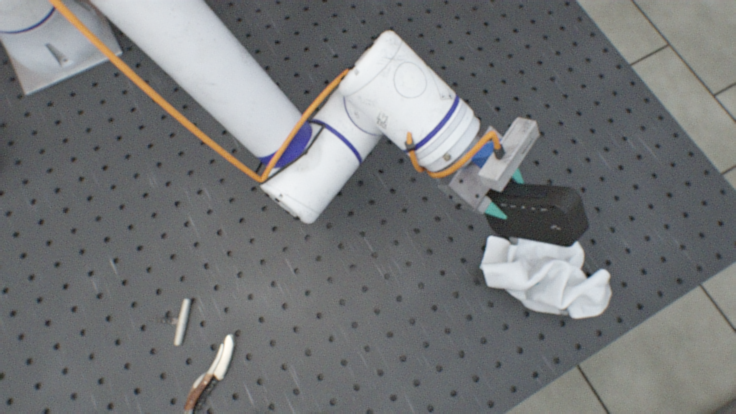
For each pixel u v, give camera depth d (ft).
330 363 2.628
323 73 3.171
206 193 2.911
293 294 2.737
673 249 2.847
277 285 2.751
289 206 1.877
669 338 5.225
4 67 3.148
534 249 2.801
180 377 2.597
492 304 2.762
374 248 2.823
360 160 2.043
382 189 2.934
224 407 2.556
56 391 2.570
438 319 2.706
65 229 2.832
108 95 3.099
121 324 2.676
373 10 3.326
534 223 1.841
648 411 5.004
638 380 5.092
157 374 2.600
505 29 3.293
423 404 2.573
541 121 3.087
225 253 2.802
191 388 2.581
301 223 2.863
